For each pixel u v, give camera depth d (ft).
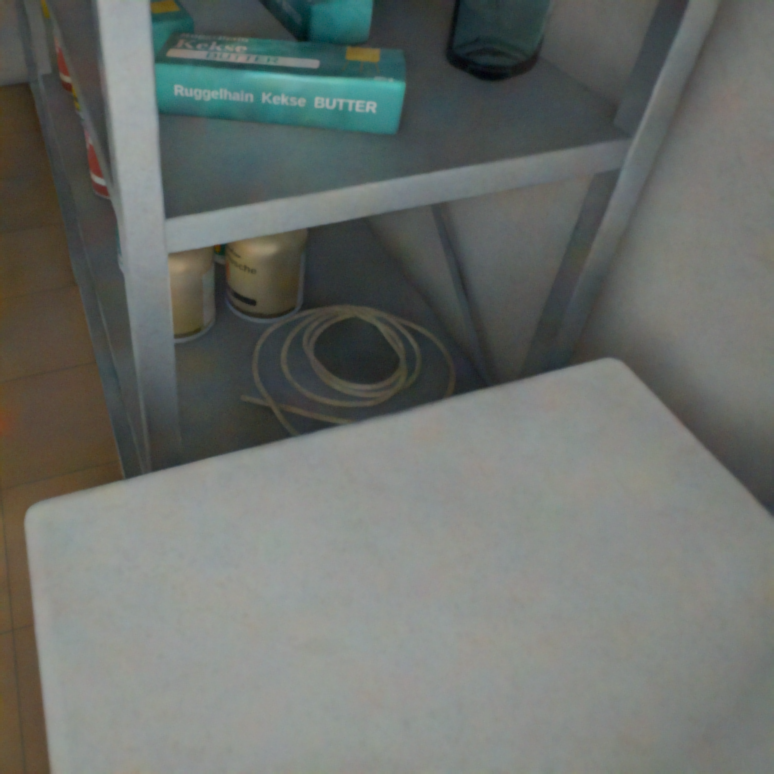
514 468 1.728
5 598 4.413
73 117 4.816
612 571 1.535
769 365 1.861
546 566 1.543
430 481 1.701
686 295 2.066
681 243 2.048
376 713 1.331
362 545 1.580
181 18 2.203
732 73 1.805
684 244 2.039
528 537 1.594
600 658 1.403
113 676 1.380
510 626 1.449
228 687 1.365
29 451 5.221
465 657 1.405
